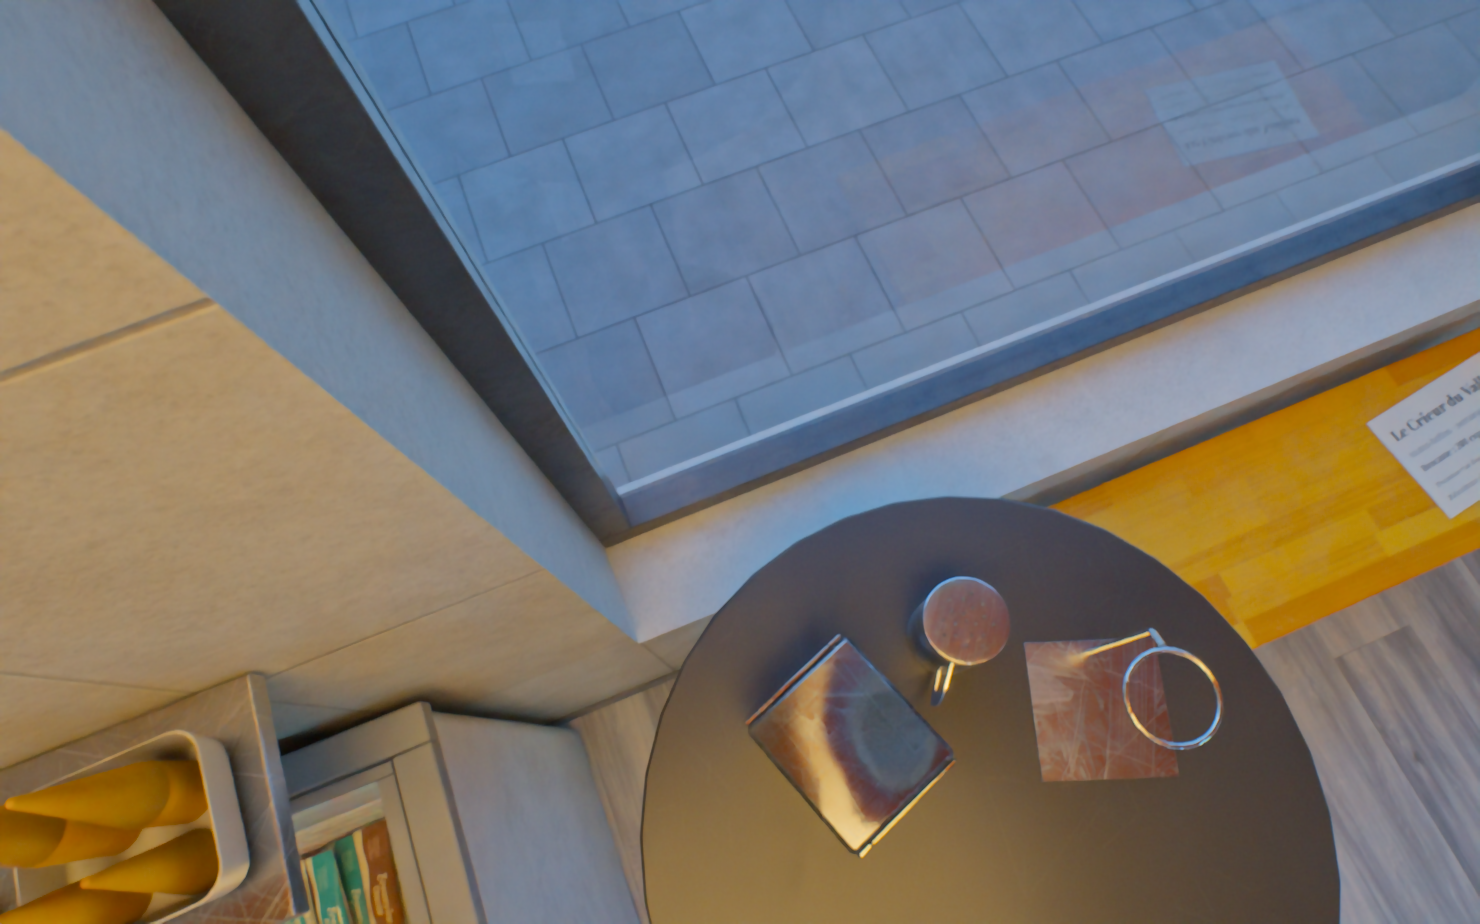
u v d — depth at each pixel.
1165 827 0.733
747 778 0.763
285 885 0.668
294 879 0.676
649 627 1.338
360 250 0.564
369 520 0.555
